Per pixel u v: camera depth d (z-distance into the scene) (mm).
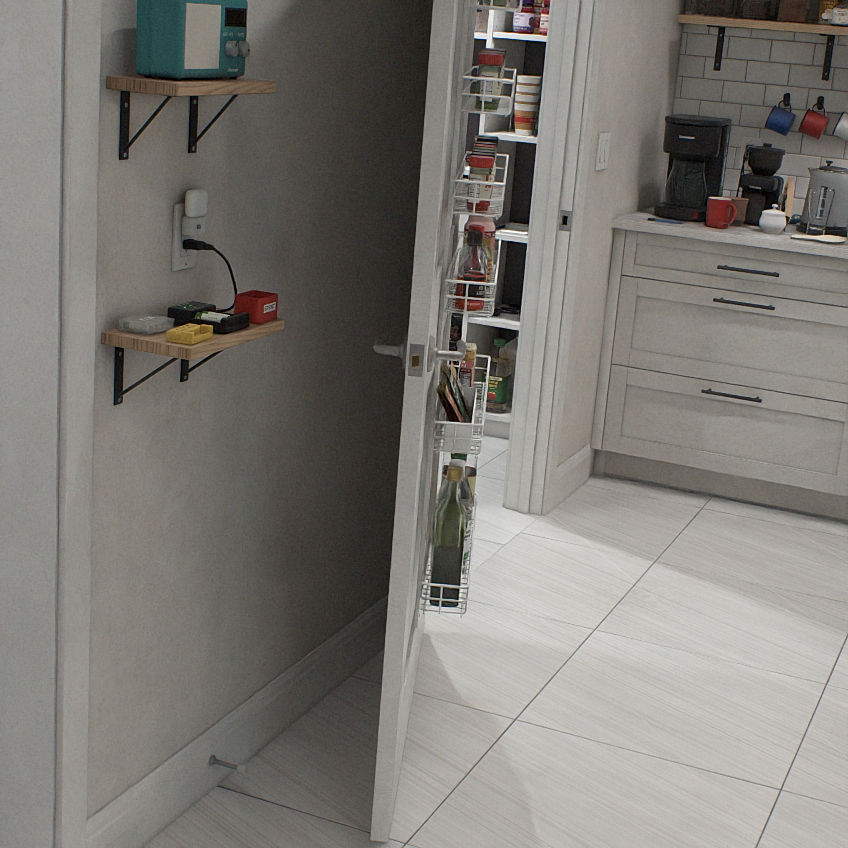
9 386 2327
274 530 3057
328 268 3074
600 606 4071
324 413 3177
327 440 3214
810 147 5254
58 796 2478
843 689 3668
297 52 2796
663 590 4225
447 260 2877
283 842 2809
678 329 4978
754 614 4101
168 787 2806
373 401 3404
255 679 3096
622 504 4959
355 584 3493
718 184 5147
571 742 3288
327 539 3304
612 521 4780
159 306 2514
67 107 2180
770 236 4822
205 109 2538
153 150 2416
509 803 3012
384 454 3517
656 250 4950
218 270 2671
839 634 4008
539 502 4769
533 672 3626
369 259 3250
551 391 4671
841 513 4946
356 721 3306
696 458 5040
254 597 3027
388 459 3544
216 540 2838
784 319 4828
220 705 2972
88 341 2318
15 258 2269
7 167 2239
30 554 2383
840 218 4931
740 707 3525
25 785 2495
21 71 2192
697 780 3165
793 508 5008
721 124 4992
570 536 4609
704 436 5020
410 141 3340
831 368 4801
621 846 2885
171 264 2525
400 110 3262
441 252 3002
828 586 4357
